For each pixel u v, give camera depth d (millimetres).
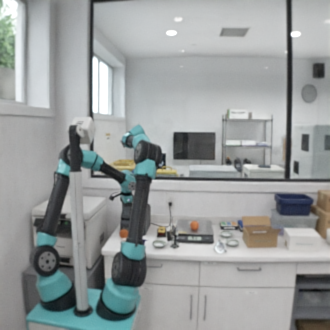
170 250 1661
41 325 1074
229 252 1614
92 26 2125
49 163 2121
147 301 1686
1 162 1525
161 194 2152
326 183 1979
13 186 1645
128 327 1061
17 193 1688
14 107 1624
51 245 1197
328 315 1602
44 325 1072
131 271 1096
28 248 1804
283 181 2051
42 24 2013
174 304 1665
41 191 1997
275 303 1582
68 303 1163
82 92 2144
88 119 1117
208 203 2112
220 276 1610
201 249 1668
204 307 1608
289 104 1991
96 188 2216
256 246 1657
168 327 1686
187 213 2141
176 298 1659
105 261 1694
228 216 2086
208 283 1623
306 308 1679
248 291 1596
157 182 2135
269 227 1777
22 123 1736
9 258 1585
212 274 1615
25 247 1767
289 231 1655
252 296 1596
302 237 1569
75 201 1081
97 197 2102
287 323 1584
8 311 1550
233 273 1598
